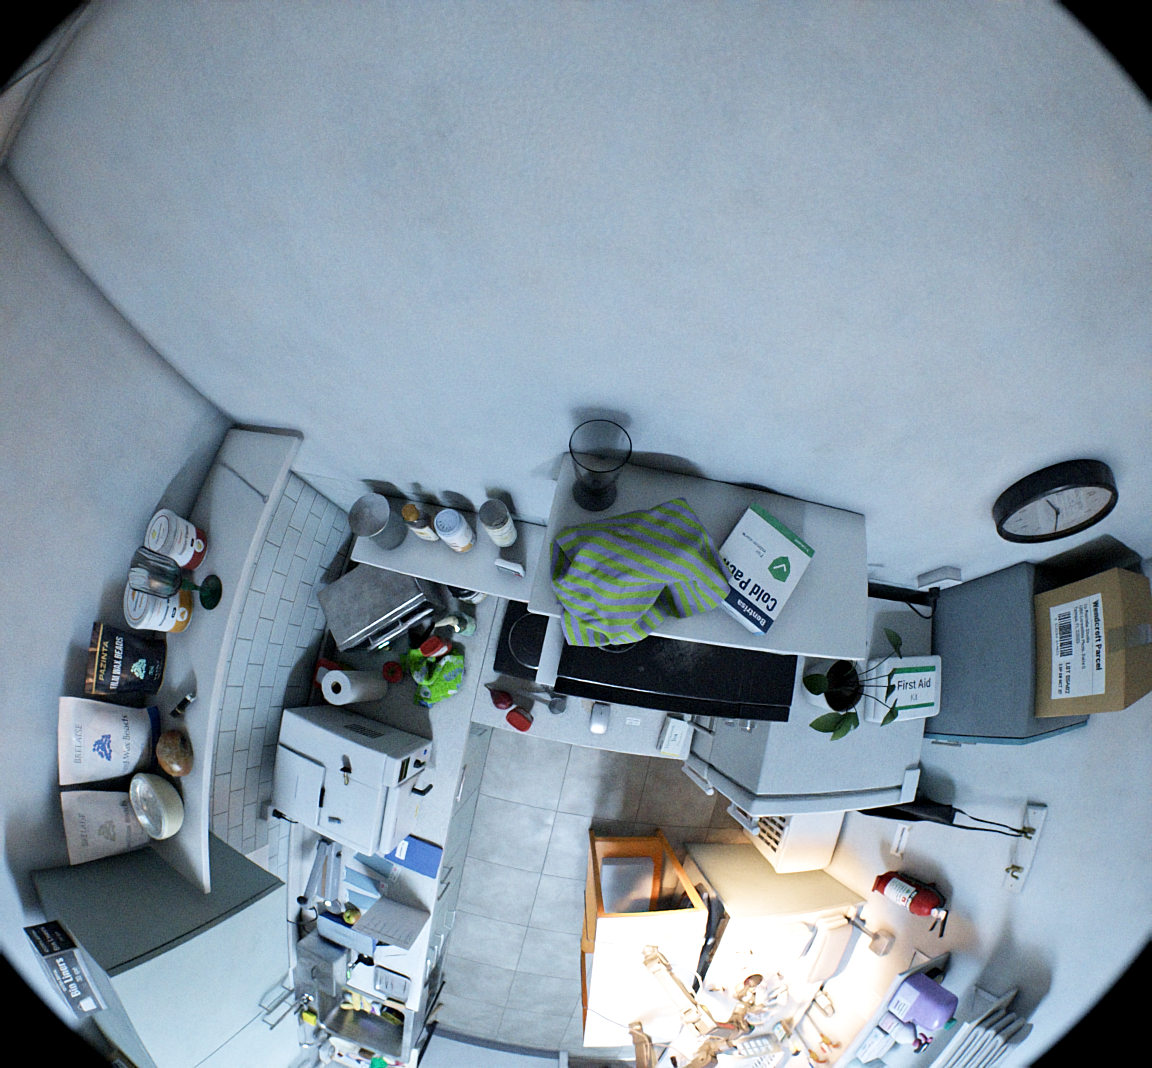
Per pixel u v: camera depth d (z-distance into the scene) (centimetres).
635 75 14.4
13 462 20.8
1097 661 29.9
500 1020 123.6
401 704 130.4
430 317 40.2
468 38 12.2
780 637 53.9
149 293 33.4
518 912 164.7
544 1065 92.4
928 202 15.1
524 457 69.4
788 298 28.8
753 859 155.4
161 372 51.3
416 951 90.7
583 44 12.6
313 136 18.3
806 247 23.5
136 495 51.4
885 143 12.9
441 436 67.5
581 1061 103.0
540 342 41.9
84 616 38.3
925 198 14.9
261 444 73.3
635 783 196.7
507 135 19.9
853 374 34.2
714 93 14.4
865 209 18.3
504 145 20.8
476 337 42.6
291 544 108.6
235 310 39.4
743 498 61.7
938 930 48.7
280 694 106.0
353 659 135.6
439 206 26.4
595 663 69.1
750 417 46.1
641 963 88.5
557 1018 126.2
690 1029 50.7
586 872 176.1
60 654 31.0
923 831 87.5
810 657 85.1
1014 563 59.6
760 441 50.2
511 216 27.1
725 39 10.4
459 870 159.5
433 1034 106.3
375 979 80.0
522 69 14.7
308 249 30.6
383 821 91.6
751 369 38.5
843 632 53.7
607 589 49.7
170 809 38.7
